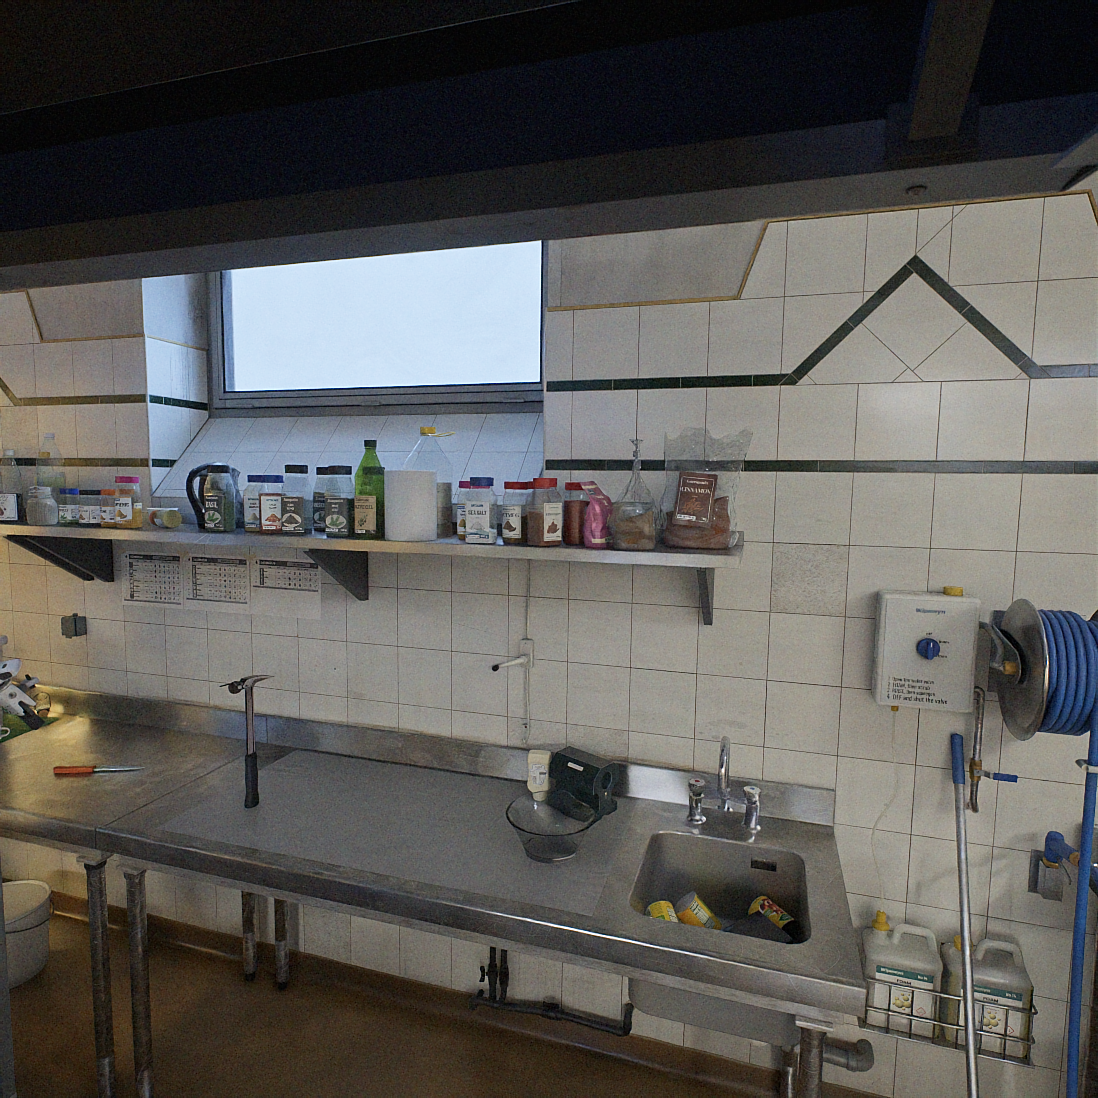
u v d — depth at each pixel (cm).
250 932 255.5
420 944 244.7
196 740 253.4
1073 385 173.4
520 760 222.6
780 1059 210.2
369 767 231.3
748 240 193.5
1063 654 151.7
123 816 195.7
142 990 193.1
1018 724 165.5
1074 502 175.5
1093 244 169.7
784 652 199.5
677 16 62.1
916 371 183.4
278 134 75.0
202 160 78.2
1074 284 171.5
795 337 191.4
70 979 257.3
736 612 202.5
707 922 177.9
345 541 200.1
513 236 67.0
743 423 197.4
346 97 72.3
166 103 78.9
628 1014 218.2
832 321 188.3
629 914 154.0
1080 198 169.6
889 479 187.5
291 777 222.6
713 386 198.9
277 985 255.7
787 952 142.2
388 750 236.9
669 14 62.3
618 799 210.3
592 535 181.8
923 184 54.3
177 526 244.7
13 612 289.6
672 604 207.8
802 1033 139.8
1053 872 178.3
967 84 46.8
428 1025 237.9
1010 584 181.2
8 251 78.7
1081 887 153.2
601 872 170.4
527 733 224.1
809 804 197.2
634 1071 220.4
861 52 58.1
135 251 73.5
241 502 240.8
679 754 211.2
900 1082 200.4
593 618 215.5
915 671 180.7
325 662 246.1
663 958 142.5
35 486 242.9
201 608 259.7
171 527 233.9
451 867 171.7
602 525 181.5
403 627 235.6
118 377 262.4
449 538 208.5
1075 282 171.4
